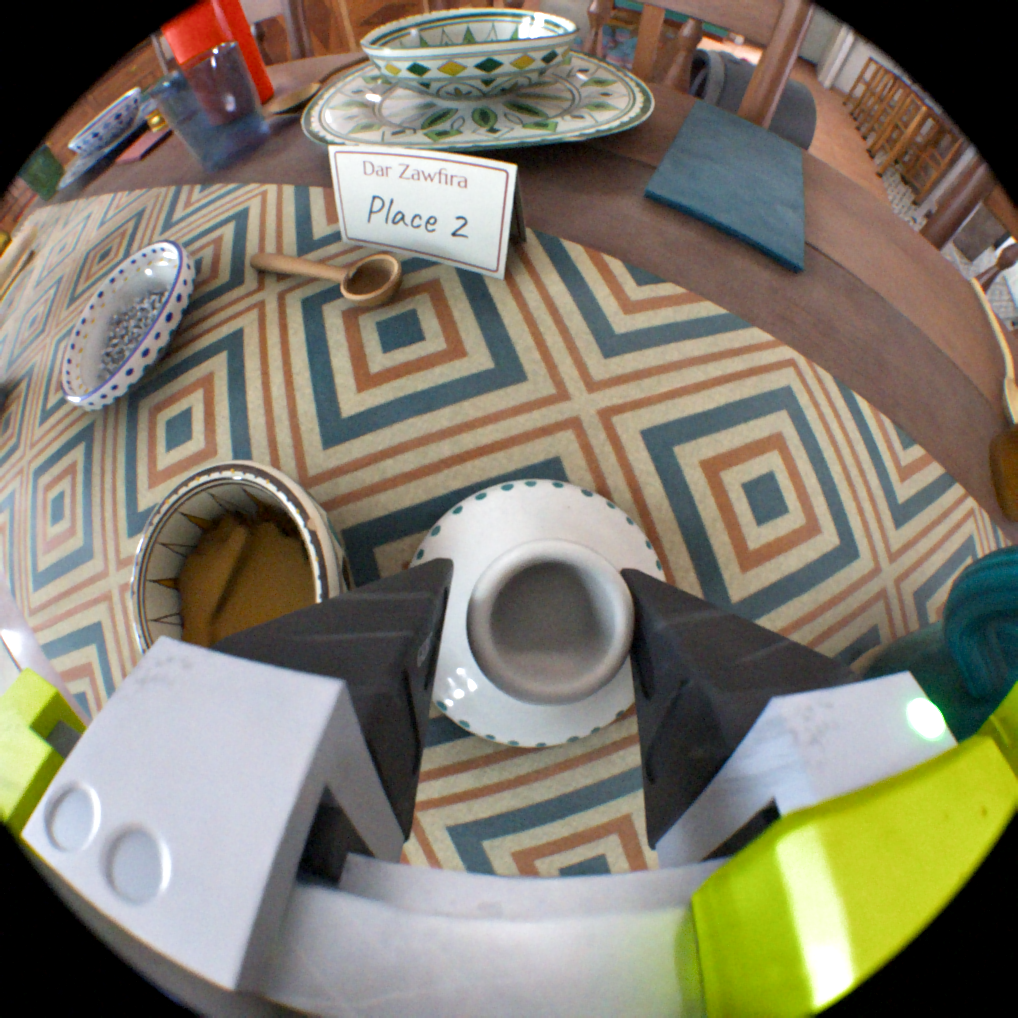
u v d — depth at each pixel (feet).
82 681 0.402
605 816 0.380
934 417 0.489
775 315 0.521
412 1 4.523
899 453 0.467
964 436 0.483
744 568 0.437
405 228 0.493
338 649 0.167
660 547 0.444
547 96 0.628
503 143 0.512
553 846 0.373
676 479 0.460
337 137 0.544
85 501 0.464
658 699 0.201
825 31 4.554
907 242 0.600
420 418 0.477
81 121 1.786
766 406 0.480
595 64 0.632
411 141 0.529
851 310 0.531
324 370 0.494
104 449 0.482
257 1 0.648
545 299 0.512
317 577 0.333
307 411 0.483
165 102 0.387
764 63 0.611
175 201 0.624
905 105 2.713
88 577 0.438
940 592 0.419
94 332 0.480
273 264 0.505
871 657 0.355
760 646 0.181
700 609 0.233
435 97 0.570
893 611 0.418
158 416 0.490
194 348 0.513
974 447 0.478
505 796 0.388
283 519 0.429
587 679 0.240
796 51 0.507
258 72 0.619
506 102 0.618
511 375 0.488
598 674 0.239
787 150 0.616
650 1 0.575
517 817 0.382
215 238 0.571
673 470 0.462
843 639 0.414
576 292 0.515
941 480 0.457
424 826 0.380
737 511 0.451
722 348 0.497
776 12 0.410
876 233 0.594
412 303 0.514
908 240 0.603
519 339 0.499
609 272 0.523
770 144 0.617
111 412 0.496
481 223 0.452
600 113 0.560
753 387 0.485
